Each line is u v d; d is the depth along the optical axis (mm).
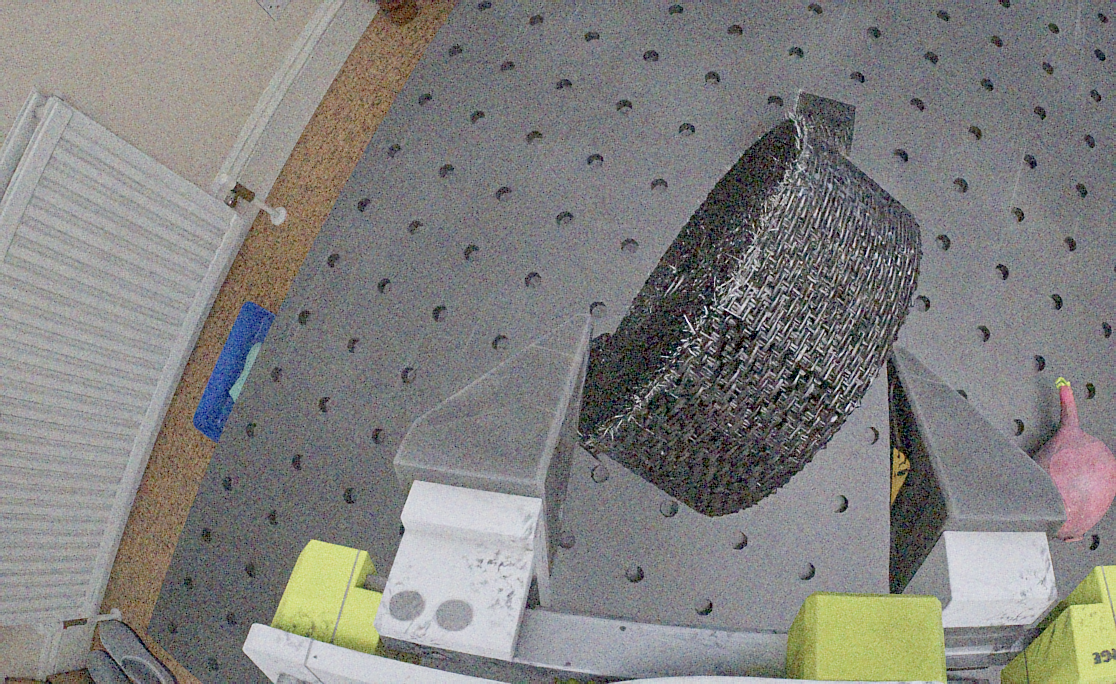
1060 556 422
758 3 553
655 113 548
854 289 143
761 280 140
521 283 539
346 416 543
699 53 553
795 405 144
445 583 114
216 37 1264
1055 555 423
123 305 1179
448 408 137
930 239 490
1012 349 462
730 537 486
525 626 112
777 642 108
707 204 218
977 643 111
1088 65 488
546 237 543
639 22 568
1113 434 431
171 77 1204
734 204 178
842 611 98
